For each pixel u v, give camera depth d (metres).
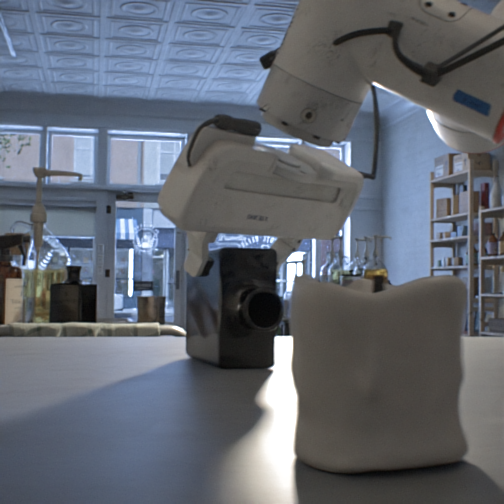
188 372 0.615
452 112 0.562
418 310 0.293
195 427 0.381
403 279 9.856
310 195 0.671
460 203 7.736
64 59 8.133
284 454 0.323
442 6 0.553
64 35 7.349
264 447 0.336
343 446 0.291
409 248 9.690
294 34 0.592
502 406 0.460
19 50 7.848
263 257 0.648
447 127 0.620
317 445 0.299
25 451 0.322
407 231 9.762
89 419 0.399
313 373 0.307
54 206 10.014
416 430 0.291
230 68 8.420
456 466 0.305
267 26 7.031
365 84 0.600
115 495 0.258
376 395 0.291
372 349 0.292
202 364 0.677
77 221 10.112
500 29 0.510
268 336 0.647
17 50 7.846
